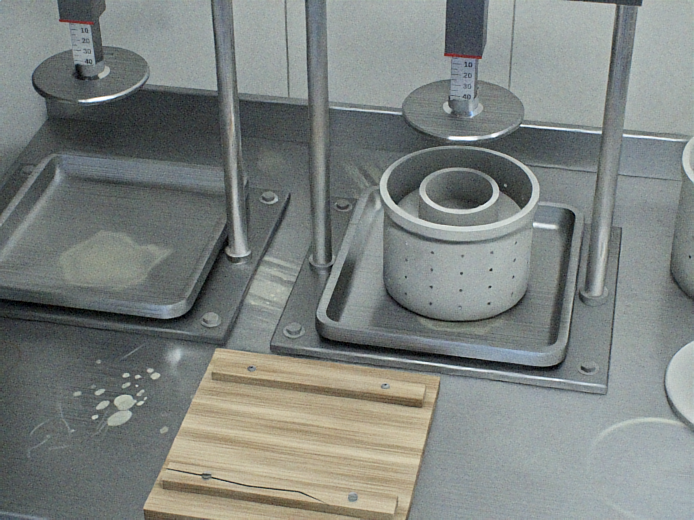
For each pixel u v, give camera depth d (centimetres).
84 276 159.2
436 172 153.2
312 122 148.7
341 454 134.4
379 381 141.3
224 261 161.7
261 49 181.2
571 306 149.4
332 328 147.0
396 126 181.1
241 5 178.2
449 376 146.4
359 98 182.4
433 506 131.2
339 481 131.4
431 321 151.8
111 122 190.2
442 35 174.6
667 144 174.4
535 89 176.3
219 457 134.2
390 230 150.0
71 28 147.9
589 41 170.9
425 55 176.7
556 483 133.5
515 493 132.4
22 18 186.2
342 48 178.7
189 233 166.1
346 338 147.3
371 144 183.5
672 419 140.7
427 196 152.9
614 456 136.4
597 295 153.8
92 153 176.2
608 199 146.5
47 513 130.9
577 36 170.9
